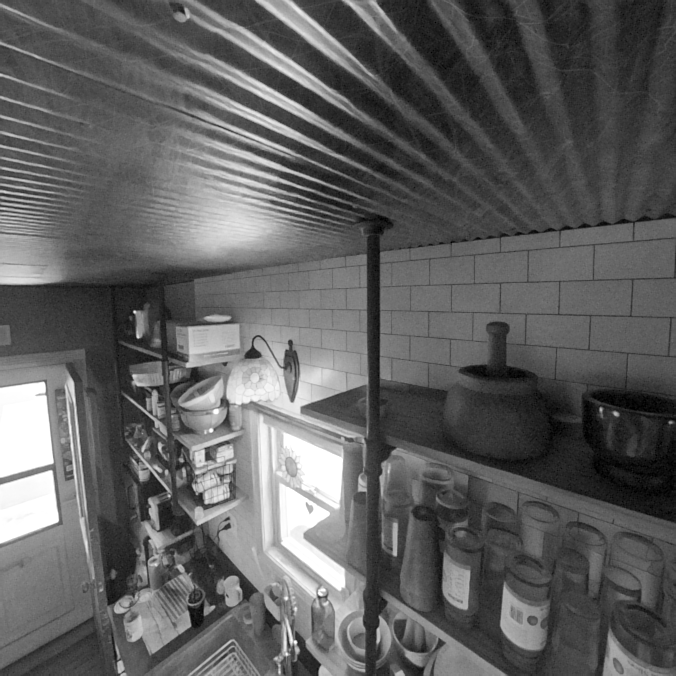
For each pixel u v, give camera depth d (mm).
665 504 390
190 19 161
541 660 524
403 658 824
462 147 304
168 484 1740
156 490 2147
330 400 887
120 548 2584
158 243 766
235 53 186
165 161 330
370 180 399
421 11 160
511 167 344
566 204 476
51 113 234
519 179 378
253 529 1656
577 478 462
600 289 616
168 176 366
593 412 452
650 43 175
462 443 569
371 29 173
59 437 2346
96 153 290
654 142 279
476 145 309
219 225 615
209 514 1491
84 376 2350
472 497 830
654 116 242
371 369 626
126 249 822
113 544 2543
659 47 177
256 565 1668
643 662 390
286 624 1308
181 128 259
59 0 144
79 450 1737
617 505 395
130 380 2274
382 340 1003
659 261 550
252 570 1704
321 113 248
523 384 539
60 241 672
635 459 408
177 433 1558
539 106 241
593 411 452
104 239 683
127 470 2252
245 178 376
